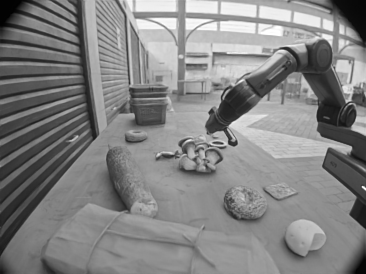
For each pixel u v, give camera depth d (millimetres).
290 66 408
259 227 349
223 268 196
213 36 14065
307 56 408
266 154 678
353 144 484
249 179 515
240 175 536
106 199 432
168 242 229
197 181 507
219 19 8732
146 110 1037
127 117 1278
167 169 571
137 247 223
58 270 224
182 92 9862
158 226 262
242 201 373
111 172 456
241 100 415
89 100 1554
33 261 267
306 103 7638
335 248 286
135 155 671
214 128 542
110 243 228
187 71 10560
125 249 220
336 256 271
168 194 451
